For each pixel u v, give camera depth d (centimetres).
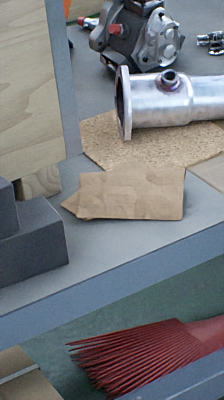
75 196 147.5
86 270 134.2
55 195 150.1
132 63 176.3
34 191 147.7
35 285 132.6
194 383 153.6
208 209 143.2
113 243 138.7
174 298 223.6
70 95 144.2
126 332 209.8
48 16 136.9
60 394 202.1
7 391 195.5
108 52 176.9
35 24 136.5
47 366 209.3
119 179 143.9
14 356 203.6
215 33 181.8
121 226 141.8
